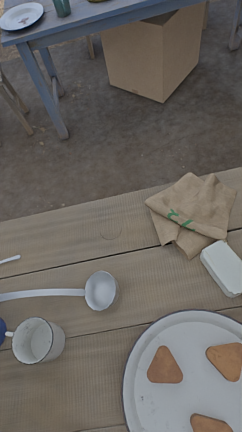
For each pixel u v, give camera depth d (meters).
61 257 0.669
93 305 0.581
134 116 1.947
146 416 0.493
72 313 0.602
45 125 2.068
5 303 0.640
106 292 0.606
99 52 2.368
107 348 0.558
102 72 2.236
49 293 0.562
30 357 0.549
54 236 0.699
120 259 0.639
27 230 0.722
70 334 0.583
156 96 1.938
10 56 2.602
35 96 2.252
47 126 2.062
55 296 0.626
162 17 1.531
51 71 2.001
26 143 2.020
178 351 0.530
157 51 1.639
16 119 2.163
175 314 0.538
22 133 2.077
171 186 0.697
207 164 1.657
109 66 1.993
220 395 0.488
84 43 2.471
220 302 0.559
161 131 1.839
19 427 0.523
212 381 0.499
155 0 1.245
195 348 0.527
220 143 1.709
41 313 0.614
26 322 0.540
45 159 1.913
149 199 0.650
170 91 1.949
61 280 0.641
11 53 2.623
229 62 2.023
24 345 0.557
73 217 0.715
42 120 2.103
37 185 1.820
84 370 0.547
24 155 1.968
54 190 1.776
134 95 2.045
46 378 0.553
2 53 2.652
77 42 2.498
